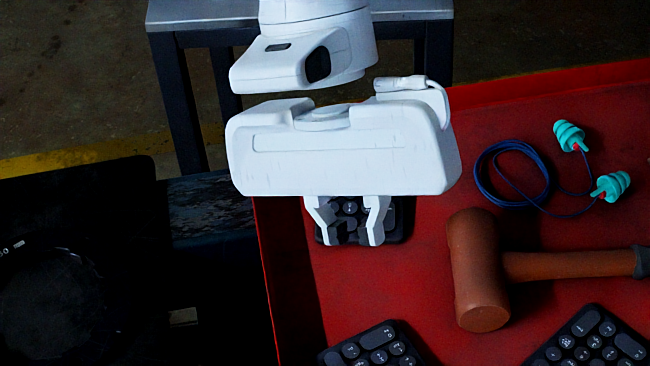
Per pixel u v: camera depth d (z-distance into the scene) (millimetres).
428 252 1083
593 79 1203
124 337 1023
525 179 1136
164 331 1030
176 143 1496
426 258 1078
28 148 2567
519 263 1021
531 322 1022
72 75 2722
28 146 2571
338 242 894
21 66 2759
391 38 1346
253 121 875
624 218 1094
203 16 1325
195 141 1492
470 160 1157
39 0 2932
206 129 2568
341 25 810
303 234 1106
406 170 828
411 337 1020
